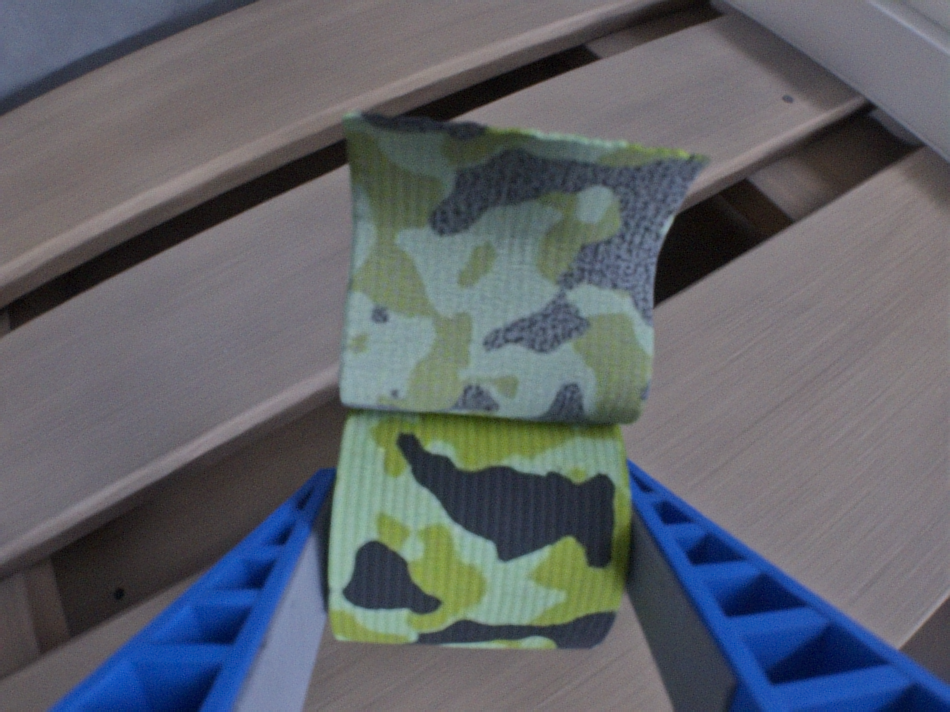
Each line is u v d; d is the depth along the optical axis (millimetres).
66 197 250
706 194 253
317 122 269
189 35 312
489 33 294
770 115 256
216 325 210
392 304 83
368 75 280
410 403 85
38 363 205
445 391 84
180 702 61
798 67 276
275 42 301
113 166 258
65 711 50
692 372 192
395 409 88
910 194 230
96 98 288
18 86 317
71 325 213
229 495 323
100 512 186
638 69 275
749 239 399
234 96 278
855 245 217
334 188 241
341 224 231
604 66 277
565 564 86
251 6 324
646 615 82
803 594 64
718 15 338
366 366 81
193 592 71
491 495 87
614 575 87
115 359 204
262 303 213
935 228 220
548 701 146
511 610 87
